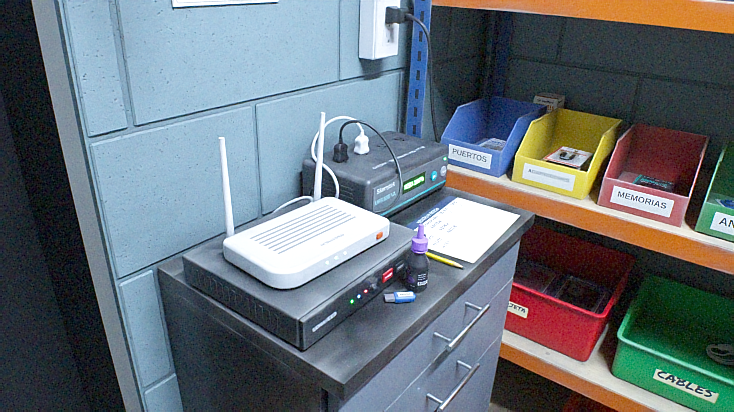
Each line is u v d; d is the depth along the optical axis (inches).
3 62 26.90
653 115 44.98
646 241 33.17
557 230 54.43
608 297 46.06
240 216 32.10
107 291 27.52
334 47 34.60
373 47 35.79
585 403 54.52
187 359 29.42
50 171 27.31
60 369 36.58
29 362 34.51
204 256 25.75
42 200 29.81
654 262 49.00
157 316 29.02
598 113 47.95
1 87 28.37
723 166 37.04
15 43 24.93
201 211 29.50
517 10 33.65
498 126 47.56
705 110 42.25
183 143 27.21
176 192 27.74
